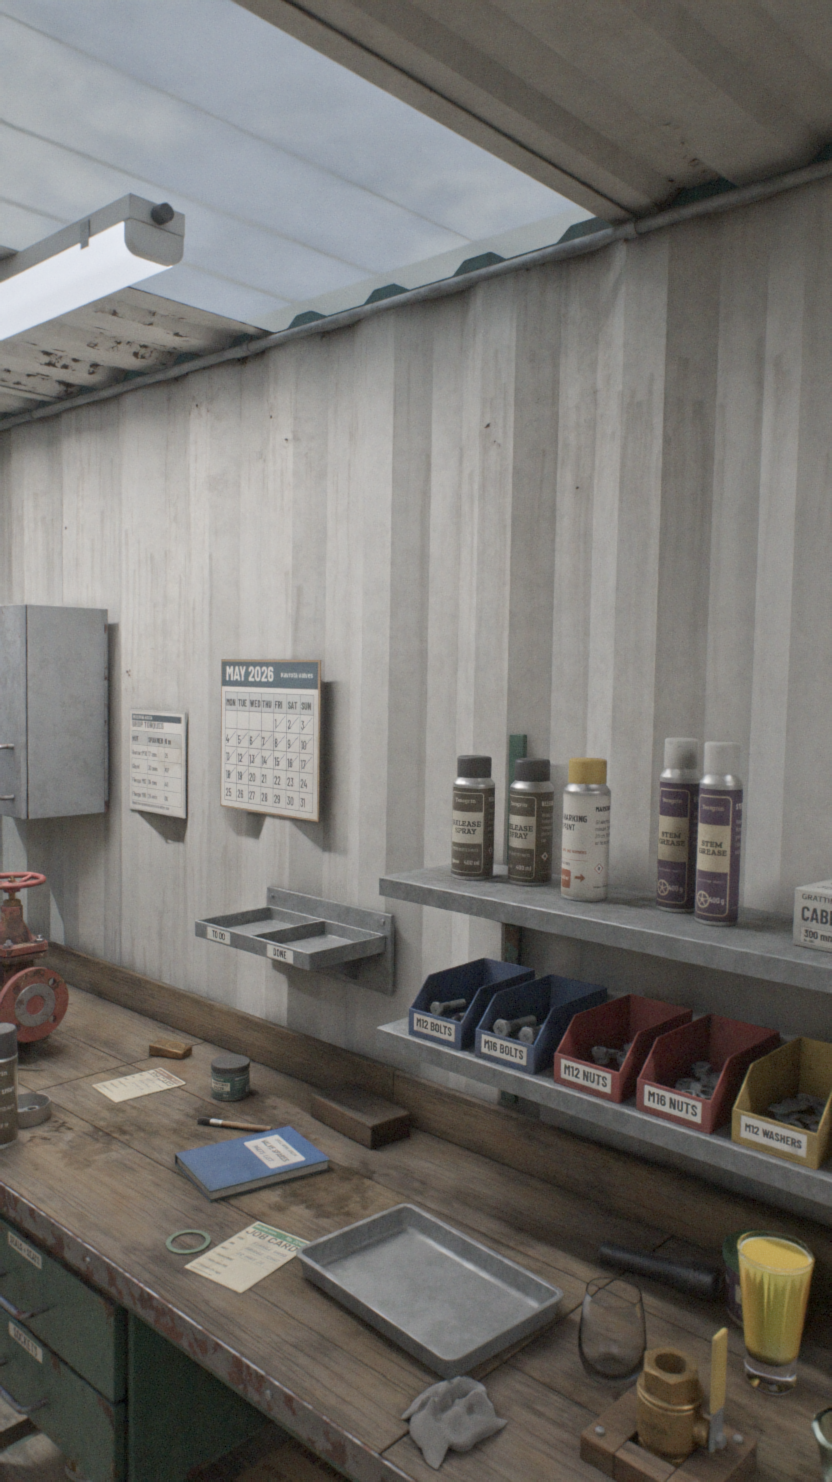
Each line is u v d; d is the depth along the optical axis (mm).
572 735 1725
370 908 2013
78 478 2675
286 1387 1217
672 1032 1421
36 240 1719
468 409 1833
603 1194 1642
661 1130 1331
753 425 1497
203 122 1365
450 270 1809
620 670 1621
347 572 2069
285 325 2108
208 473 2306
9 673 2480
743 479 1510
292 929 2020
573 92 1273
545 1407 1188
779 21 1118
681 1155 1613
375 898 2003
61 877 2871
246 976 2334
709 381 1535
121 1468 1561
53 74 1257
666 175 1478
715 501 1541
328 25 1117
